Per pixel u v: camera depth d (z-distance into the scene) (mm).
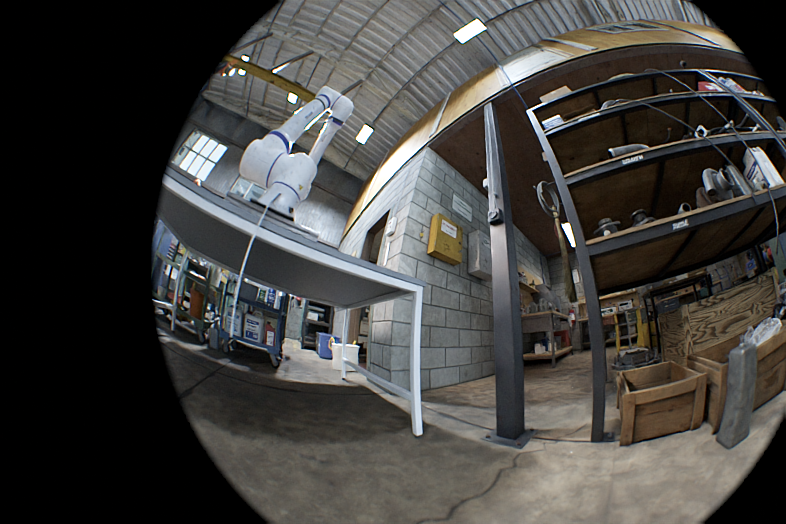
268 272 649
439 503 214
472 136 2108
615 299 4232
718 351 342
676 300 2771
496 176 1128
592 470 287
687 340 558
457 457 463
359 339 3993
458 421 810
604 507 123
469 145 2242
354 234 3283
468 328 2086
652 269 1049
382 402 943
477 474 362
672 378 518
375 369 1349
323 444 308
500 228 977
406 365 1336
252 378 408
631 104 693
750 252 1239
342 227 4658
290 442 209
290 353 1463
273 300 1200
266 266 567
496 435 642
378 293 992
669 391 337
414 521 132
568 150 1193
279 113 2076
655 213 1058
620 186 881
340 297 1147
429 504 204
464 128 1987
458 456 470
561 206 3457
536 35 2007
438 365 1599
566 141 1120
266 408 282
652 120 746
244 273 657
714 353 356
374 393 1088
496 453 494
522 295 3403
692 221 444
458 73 3086
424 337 1569
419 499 217
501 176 1119
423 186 1994
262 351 973
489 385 1673
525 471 364
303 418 399
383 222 2429
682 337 625
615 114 787
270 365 767
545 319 2721
